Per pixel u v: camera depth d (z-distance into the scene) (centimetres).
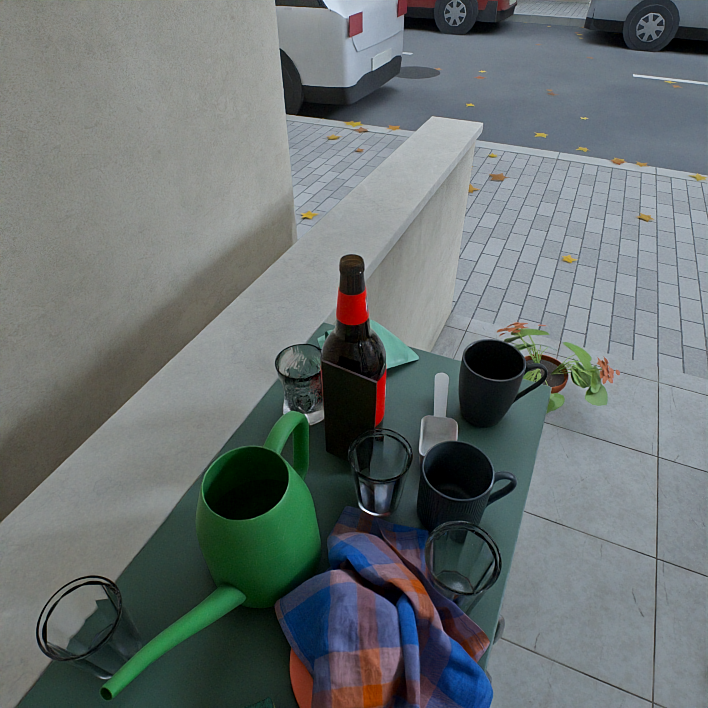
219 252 163.8
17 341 106.6
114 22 106.3
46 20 93.2
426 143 161.1
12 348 105.9
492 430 72.0
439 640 45.7
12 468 113.7
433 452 58.8
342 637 43.8
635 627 129.9
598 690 119.3
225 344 87.7
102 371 131.3
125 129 117.0
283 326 91.3
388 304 133.6
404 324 156.1
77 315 119.2
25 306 106.1
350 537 55.3
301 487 51.2
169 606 54.1
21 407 111.7
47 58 95.5
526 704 117.6
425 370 81.5
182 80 128.7
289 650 50.8
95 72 105.7
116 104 112.8
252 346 87.2
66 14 96.3
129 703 47.2
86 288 119.5
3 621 53.3
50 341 114.2
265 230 185.6
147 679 48.8
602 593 136.8
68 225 110.3
